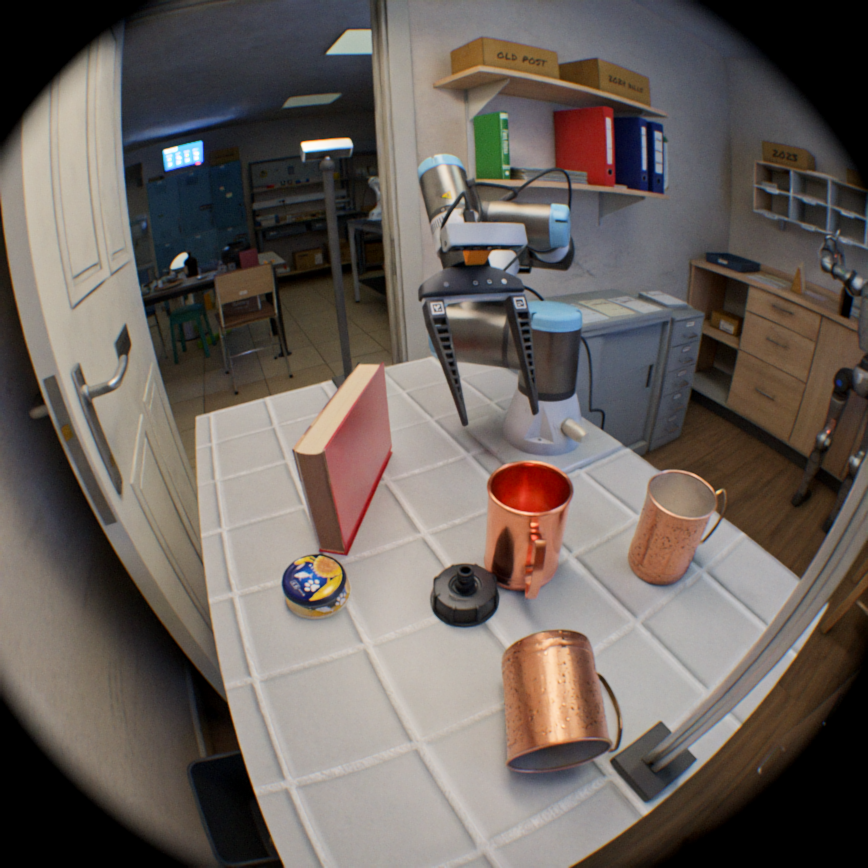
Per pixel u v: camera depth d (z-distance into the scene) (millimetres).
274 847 678
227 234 4954
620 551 499
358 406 541
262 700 352
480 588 444
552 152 1553
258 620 438
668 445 2130
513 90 1272
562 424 645
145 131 3389
